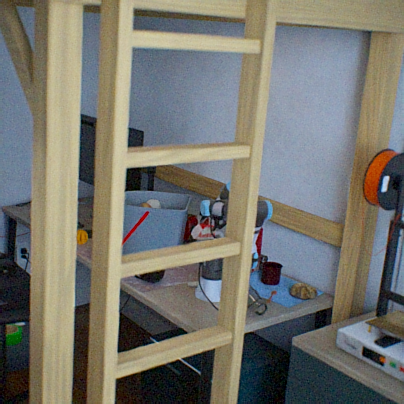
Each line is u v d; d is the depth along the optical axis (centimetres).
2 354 245.4
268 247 304.8
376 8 216.4
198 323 236.9
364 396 201.3
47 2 151.2
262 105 183.0
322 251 279.2
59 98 158.0
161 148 169.9
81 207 370.2
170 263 178.2
